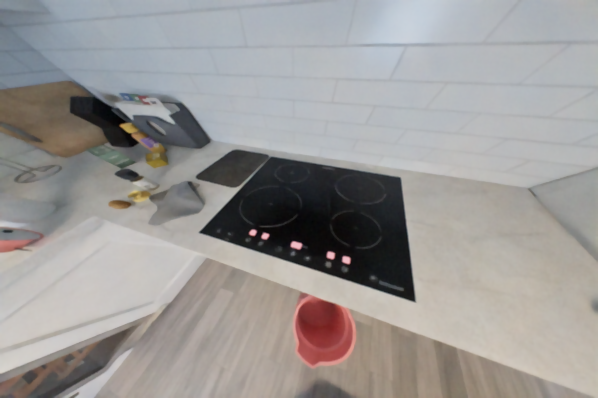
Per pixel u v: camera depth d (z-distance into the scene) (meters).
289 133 0.533
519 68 0.251
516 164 0.403
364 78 0.324
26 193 0.482
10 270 0.323
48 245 0.359
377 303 0.267
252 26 0.298
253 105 0.468
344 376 0.716
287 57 0.329
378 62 0.294
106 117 0.587
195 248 0.344
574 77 0.243
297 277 0.299
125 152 0.654
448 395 0.673
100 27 0.384
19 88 0.503
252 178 0.510
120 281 0.570
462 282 0.288
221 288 0.980
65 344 0.477
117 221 0.400
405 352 0.767
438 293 0.276
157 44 0.382
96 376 0.615
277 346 0.790
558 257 0.317
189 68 0.417
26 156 0.568
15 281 0.344
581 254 0.321
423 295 0.274
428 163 0.481
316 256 0.323
